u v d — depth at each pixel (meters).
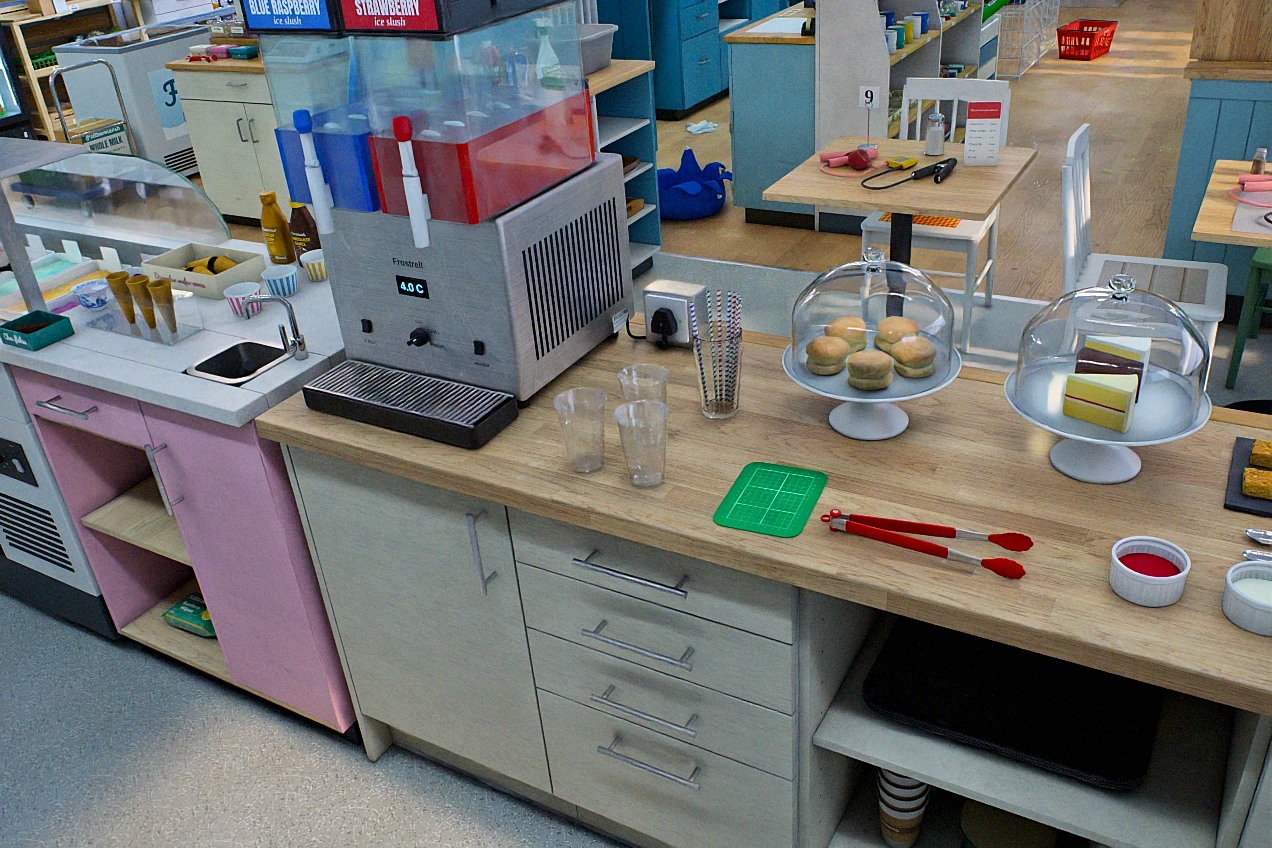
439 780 2.351
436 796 2.312
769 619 1.576
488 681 2.027
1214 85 3.648
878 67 4.662
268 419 1.937
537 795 2.250
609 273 2.008
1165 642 1.258
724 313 4.420
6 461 2.592
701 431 1.776
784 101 4.964
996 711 1.686
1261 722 1.270
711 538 1.512
